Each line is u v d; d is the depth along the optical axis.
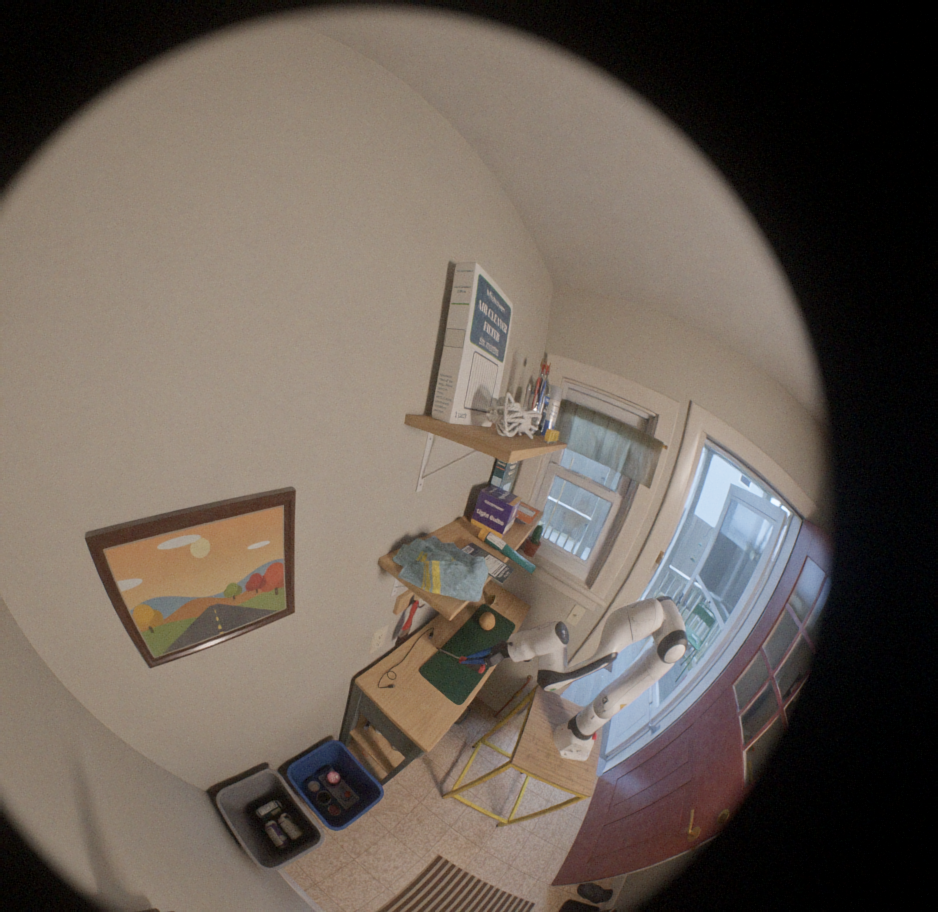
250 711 0.535
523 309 0.699
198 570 0.317
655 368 0.605
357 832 0.750
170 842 0.150
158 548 0.265
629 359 0.691
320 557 0.498
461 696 0.785
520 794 0.817
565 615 1.110
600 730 0.639
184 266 0.173
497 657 0.699
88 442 0.176
